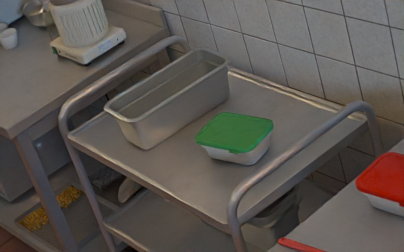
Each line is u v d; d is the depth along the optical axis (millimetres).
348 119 2602
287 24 2785
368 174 2167
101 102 4038
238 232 2343
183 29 3232
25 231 3605
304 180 2976
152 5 3299
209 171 2578
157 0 3257
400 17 2419
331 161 2993
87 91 2917
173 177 2600
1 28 3565
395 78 2558
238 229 2340
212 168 2585
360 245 2094
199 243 2871
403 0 2379
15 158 3759
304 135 2596
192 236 2907
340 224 2167
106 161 2752
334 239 2132
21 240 4018
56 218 3222
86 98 3183
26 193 3839
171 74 2859
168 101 2688
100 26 3202
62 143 3878
